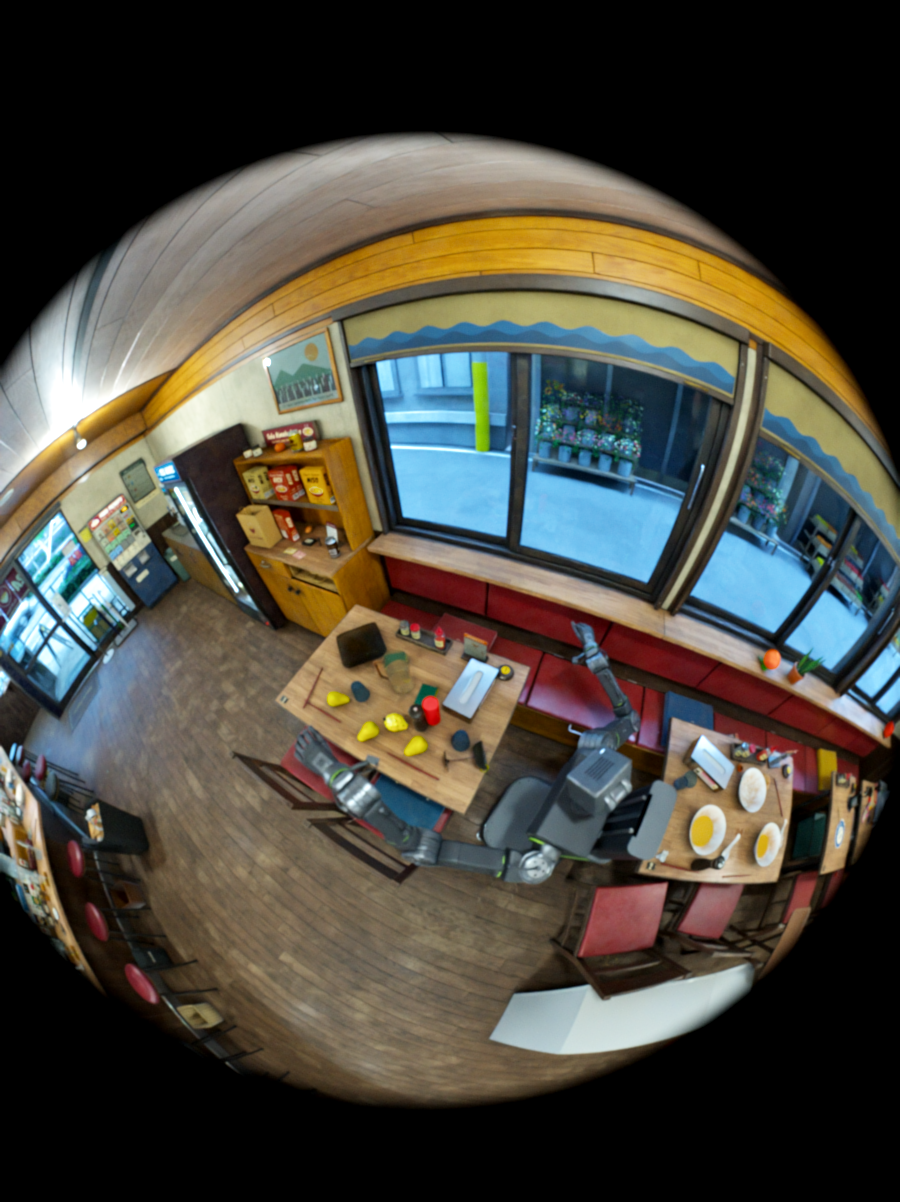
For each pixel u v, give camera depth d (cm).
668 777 83.8
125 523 241.9
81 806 125.4
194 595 317.1
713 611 101.7
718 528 72.6
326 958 87.3
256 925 97.4
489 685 117.3
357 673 135.9
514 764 162.6
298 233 29.3
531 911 102.2
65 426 65.1
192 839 132.8
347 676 135.3
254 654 241.1
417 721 107.5
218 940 82.5
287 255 42.6
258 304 78.9
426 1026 51.4
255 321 88.5
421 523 164.0
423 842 61.5
